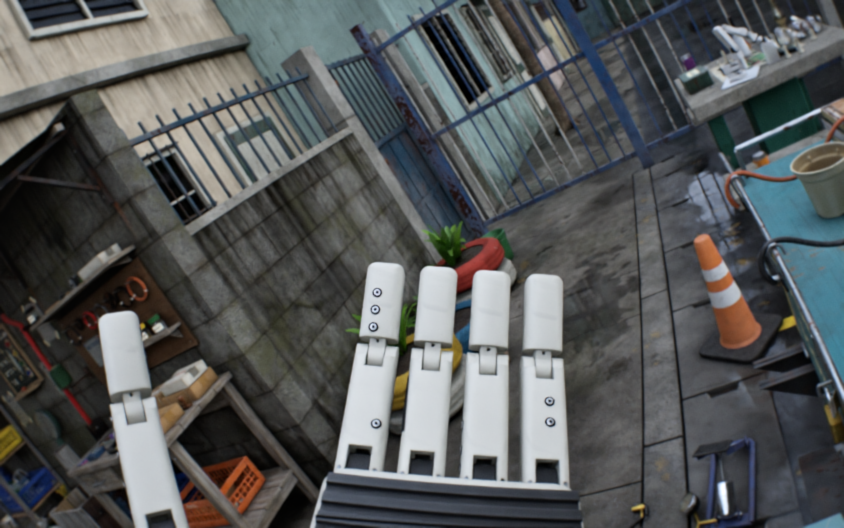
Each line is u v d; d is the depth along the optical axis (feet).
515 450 7.446
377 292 0.696
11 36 11.734
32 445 12.276
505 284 0.701
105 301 8.529
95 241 8.165
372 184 13.059
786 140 8.415
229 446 9.353
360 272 11.382
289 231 10.069
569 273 11.481
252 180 17.347
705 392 6.309
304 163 11.198
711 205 10.377
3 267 9.382
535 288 0.697
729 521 4.546
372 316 0.688
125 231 7.854
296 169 10.910
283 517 9.078
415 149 16.141
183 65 16.789
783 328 6.337
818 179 2.305
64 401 10.692
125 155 7.617
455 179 16.244
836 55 6.857
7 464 13.755
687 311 7.927
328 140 12.206
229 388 8.370
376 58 15.176
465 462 0.584
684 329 7.601
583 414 7.304
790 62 7.146
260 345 8.502
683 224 10.399
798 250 2.361
